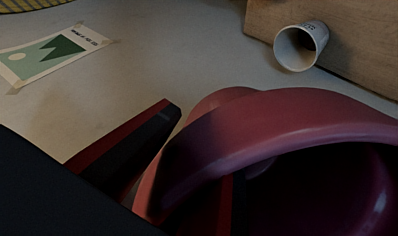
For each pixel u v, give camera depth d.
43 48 0.454
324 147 0.149
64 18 0.558
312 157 0.166
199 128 0.081
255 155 0.059
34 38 0.486
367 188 0.122
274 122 0.065
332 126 0.059
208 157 0.064
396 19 0.293
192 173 0.063
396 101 0.354
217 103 0.130
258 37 0.457
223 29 0.513
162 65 0.413
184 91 0.364
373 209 0.123
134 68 0.406
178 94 0.359
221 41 0.475
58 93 0.358
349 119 0.062
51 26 0.527
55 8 0.604
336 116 0.063
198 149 0.070
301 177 0.175
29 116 0.323
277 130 0.061
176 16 0.559
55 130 0.306
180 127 0.312
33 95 0.355
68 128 0.308
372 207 0.123
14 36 0.489
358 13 0.312
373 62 0.330
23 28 0.517
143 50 0.448
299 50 0.384
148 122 0.061
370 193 0.121
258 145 0.059
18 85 0.370
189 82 0.380
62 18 0.559
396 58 0.311
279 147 0.058
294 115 0.066
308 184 0.168
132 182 0.061
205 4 0.615
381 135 0.060
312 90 0.084
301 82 0.383
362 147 0.109
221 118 0.079
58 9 0.599
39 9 0.596
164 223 0.123
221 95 0.150
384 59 0.319
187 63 0.418
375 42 0.316
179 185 0.063
